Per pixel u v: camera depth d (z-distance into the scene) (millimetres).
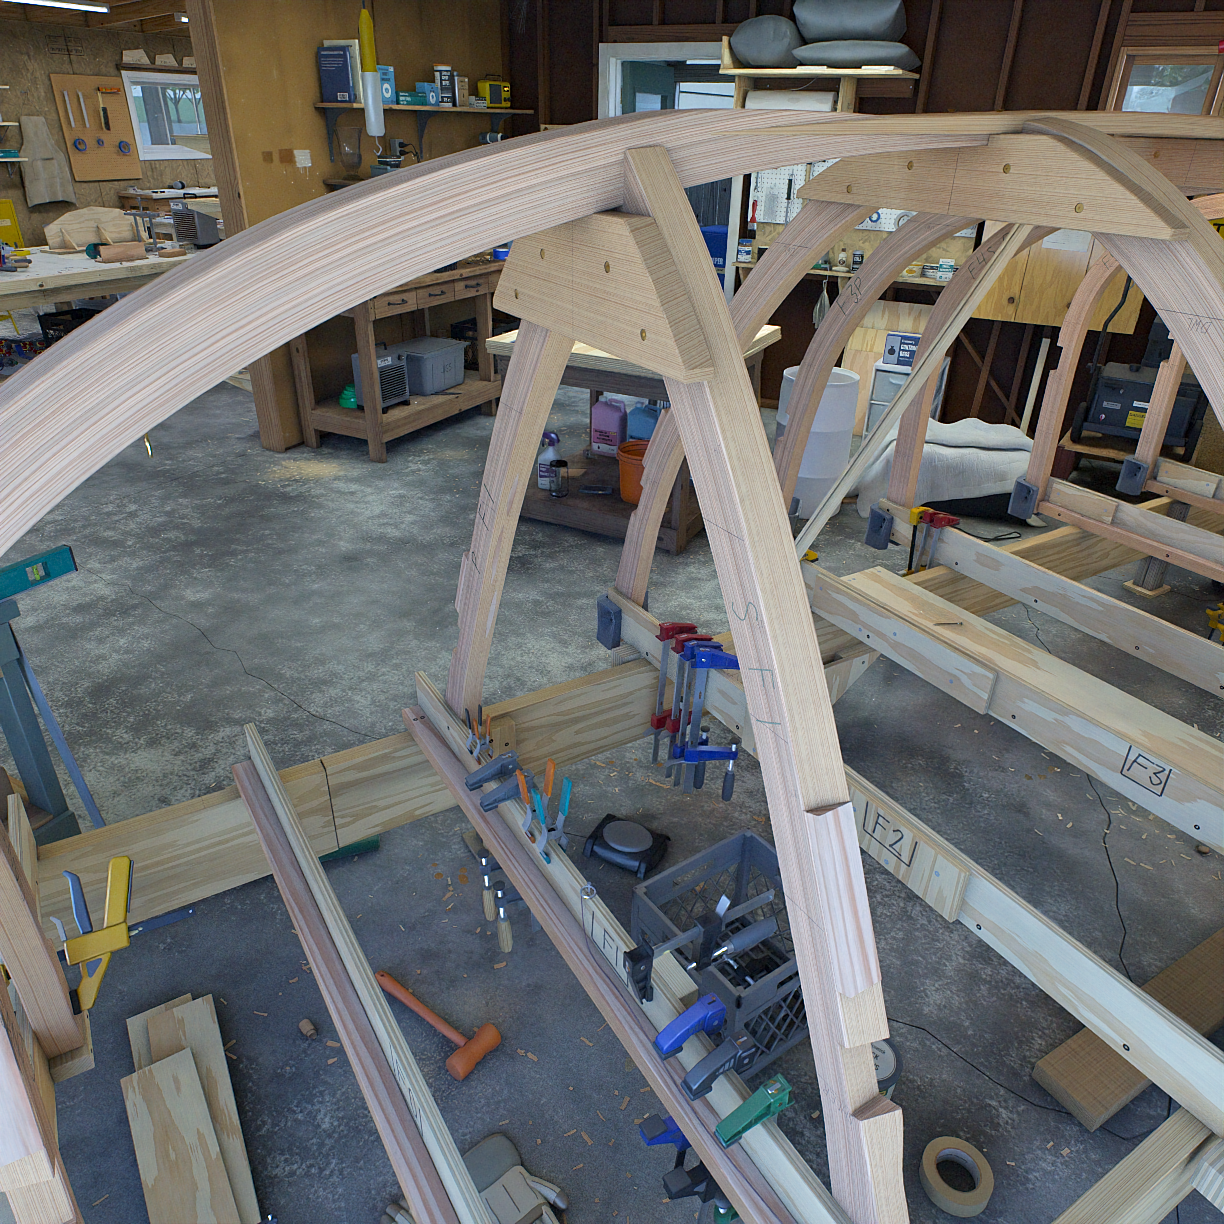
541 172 916
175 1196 1524
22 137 8439
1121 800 2574
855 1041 997
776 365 5985
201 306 805
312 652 3178
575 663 3154
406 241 875
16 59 8273
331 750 2692
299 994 1945
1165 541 3080
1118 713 2026
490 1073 1795
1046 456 3331
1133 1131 1721
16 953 1190
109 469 4735
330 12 4606
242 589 3583
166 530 4067
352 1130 1688
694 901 2203
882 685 3075
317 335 5048
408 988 1965
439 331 5821
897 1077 1656
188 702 2892
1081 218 1138
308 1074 1784
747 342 1845
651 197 944
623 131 944
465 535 4095
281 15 4359
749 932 1459
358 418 4890
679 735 2296
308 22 4504
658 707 2363
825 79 5028
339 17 4663
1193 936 2143
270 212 4575
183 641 3223
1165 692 3078
